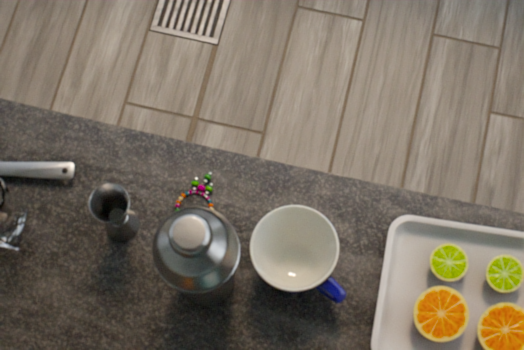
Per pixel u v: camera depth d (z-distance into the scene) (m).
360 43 2.393
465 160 2.281
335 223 1.307
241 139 2.292
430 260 1.260
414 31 2.407
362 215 1.312
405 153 2.286
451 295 1.238
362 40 2.395
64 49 2.372
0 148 1.337
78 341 1.238
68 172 1.313
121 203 1.254
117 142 1.345
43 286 1.264
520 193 2.251
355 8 2.428
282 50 2.381
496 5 2.438
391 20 2.417
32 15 2.405
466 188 2.255
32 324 1.244
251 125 2.306
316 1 2.434
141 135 1.350
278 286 1.194
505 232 1.283
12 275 1.269
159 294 1.265
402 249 1.290
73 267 1.276
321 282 1.199
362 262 1.287
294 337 1.246
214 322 1.252
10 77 2.340
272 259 1.271
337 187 1.326
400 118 2.319
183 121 2.306
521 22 2.421
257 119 2.312
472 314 1.257
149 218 1.304
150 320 1.251
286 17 2.415
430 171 2.269
